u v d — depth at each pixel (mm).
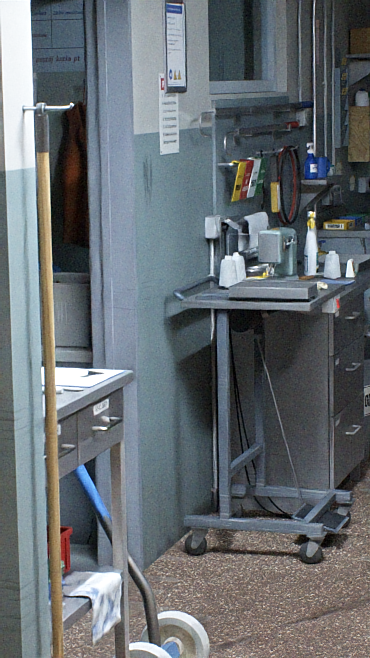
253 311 6009
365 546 5940
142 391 5624
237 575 5619
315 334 6290
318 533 5700
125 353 5558
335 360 6317
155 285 5723
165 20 5708
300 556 5741
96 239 5529
